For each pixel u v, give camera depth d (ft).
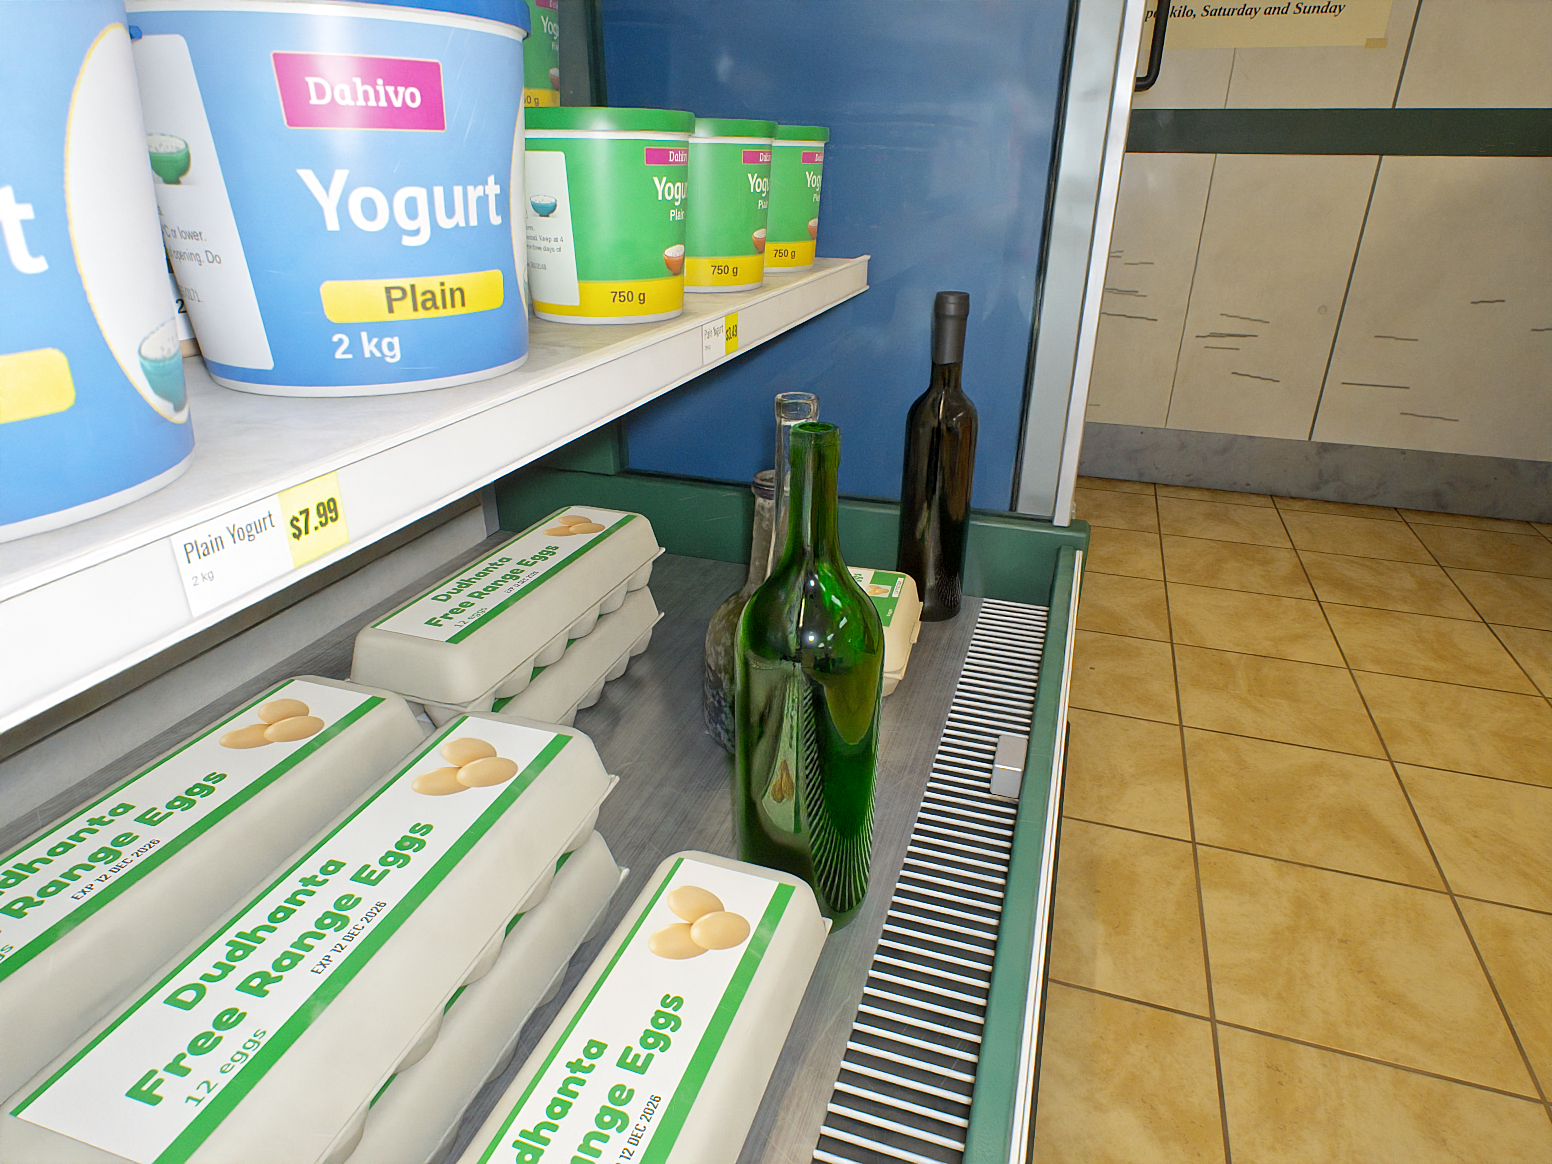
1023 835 1.839
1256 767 4.710
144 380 0.872
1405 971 3.531
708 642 2.410
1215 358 8.281
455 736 1.750
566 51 3.099
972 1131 1.285
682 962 1.560
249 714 1.810
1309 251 7.747
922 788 2.375
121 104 0.820
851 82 3.154
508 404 1.259
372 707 1.838
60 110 0.747
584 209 1.721
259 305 1.202
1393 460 8.147
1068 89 2.981
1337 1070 3.142
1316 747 4.877
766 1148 1.509
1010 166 3.106
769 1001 1.514
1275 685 5.450
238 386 1.282
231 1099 1.076
